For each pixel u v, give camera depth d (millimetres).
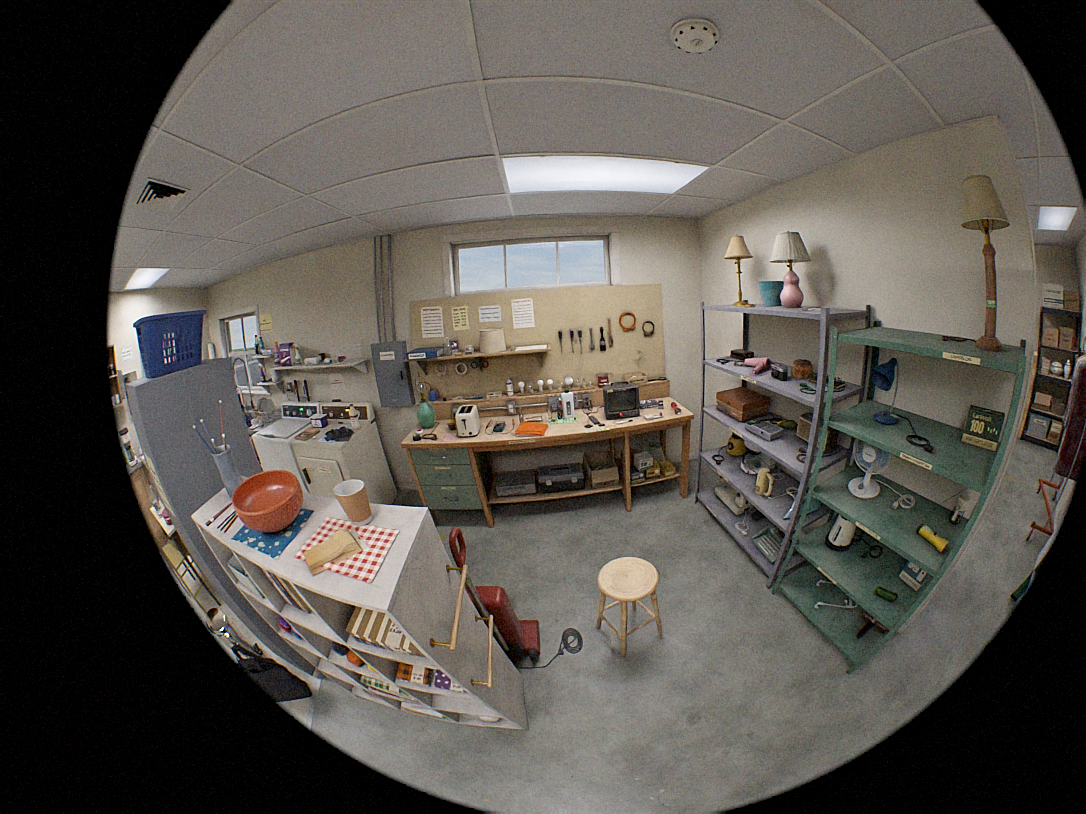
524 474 2587
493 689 506
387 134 879
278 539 344
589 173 1693
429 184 1506
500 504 2563
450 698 452
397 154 1065
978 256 548
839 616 814
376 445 2284
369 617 406
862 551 951
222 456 368
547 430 2302
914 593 485
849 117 797
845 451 1330
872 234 1147
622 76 796
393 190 1449
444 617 519
